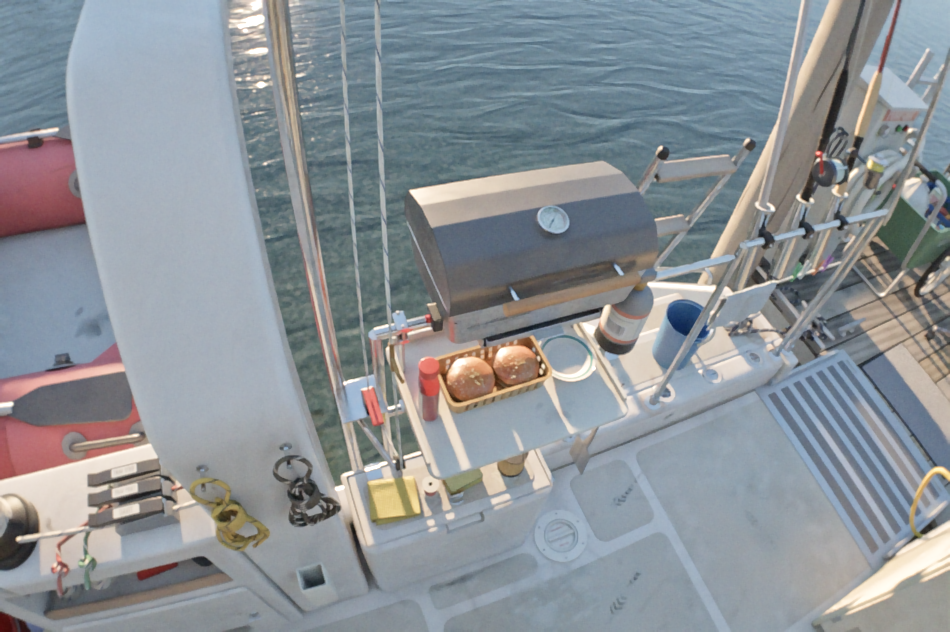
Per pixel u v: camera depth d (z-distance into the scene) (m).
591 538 1.761
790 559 1.749
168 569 1.039
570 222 0.924
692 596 1.651
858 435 2.112
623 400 1.180
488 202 0.917
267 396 0.703
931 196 2.604
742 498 1.894
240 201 0.652
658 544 1.762
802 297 2.629
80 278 1.804
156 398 0.648
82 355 1.650
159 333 0.638
